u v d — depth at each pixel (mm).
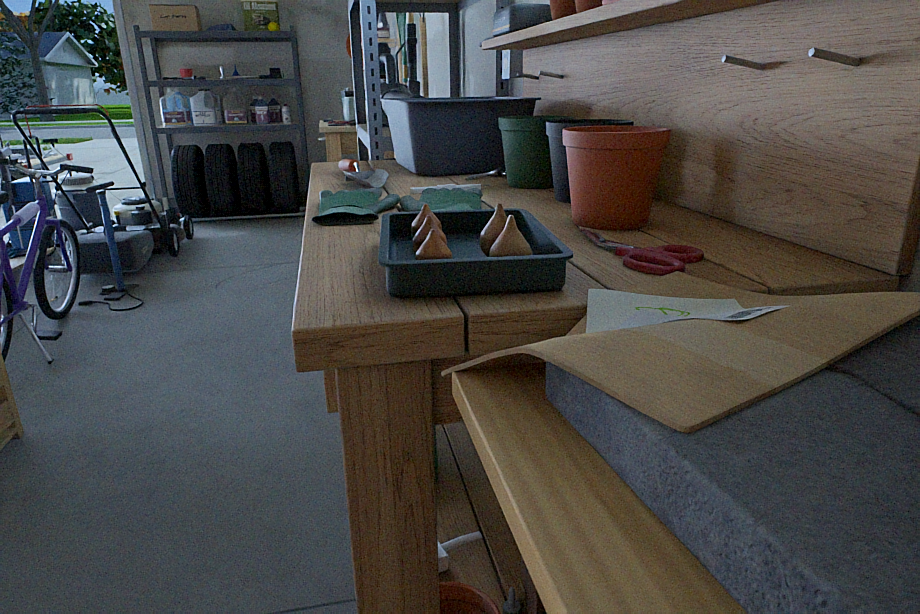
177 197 5146
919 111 546
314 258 682
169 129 5083
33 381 2478
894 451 262
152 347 2789
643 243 723
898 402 305
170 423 2148
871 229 605
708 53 835
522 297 545
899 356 351
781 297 509
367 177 1231
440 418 554
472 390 403
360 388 518
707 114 848
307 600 1395
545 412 375
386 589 591
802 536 214
